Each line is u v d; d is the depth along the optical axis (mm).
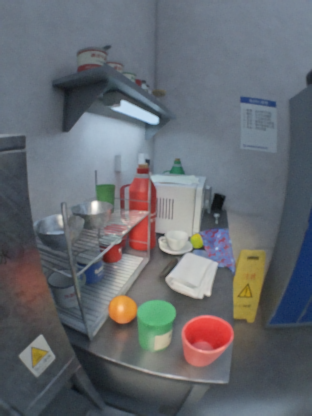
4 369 136
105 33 692
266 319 1196
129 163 1185
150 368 333
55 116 570
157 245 949
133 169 1253
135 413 614
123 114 1028
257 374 790
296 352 849
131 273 714
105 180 946
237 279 1350
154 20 1229
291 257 1063
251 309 1308
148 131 1376
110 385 562
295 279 1023
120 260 731
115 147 998
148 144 1466
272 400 529
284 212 1334
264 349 992
